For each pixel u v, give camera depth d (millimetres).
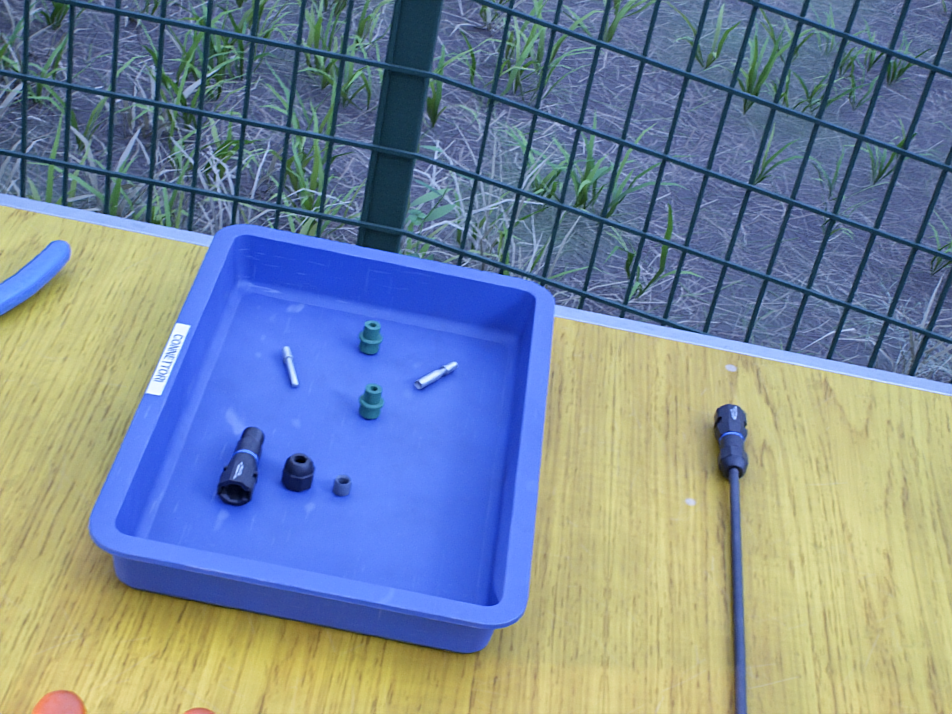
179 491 891
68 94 1847
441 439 968
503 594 814
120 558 812
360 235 1910
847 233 2909
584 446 991
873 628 901
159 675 785
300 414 964
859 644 888
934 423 1076
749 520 960
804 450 1027
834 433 1047
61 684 771
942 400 1101
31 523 855
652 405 1038
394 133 1843
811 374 1099
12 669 773
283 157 1864
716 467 996
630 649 855
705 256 1875
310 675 802
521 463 901
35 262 1017
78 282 1040
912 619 913
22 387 945
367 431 962
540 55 3342
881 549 959
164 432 900
